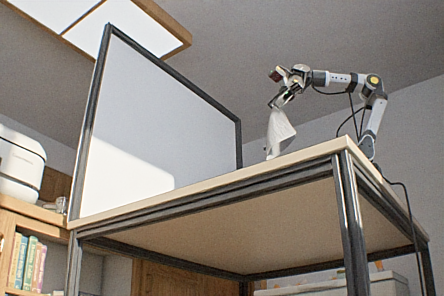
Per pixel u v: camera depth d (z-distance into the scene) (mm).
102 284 1730
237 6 2455
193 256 1631
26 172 1348
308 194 1013
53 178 3820
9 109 3454
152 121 1860
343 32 2638
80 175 1393
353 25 2573
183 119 2069
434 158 2807
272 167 878
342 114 3481
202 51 2838
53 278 1550
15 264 1251
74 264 1239
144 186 1690
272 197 1029
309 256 1664
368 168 878
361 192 911
